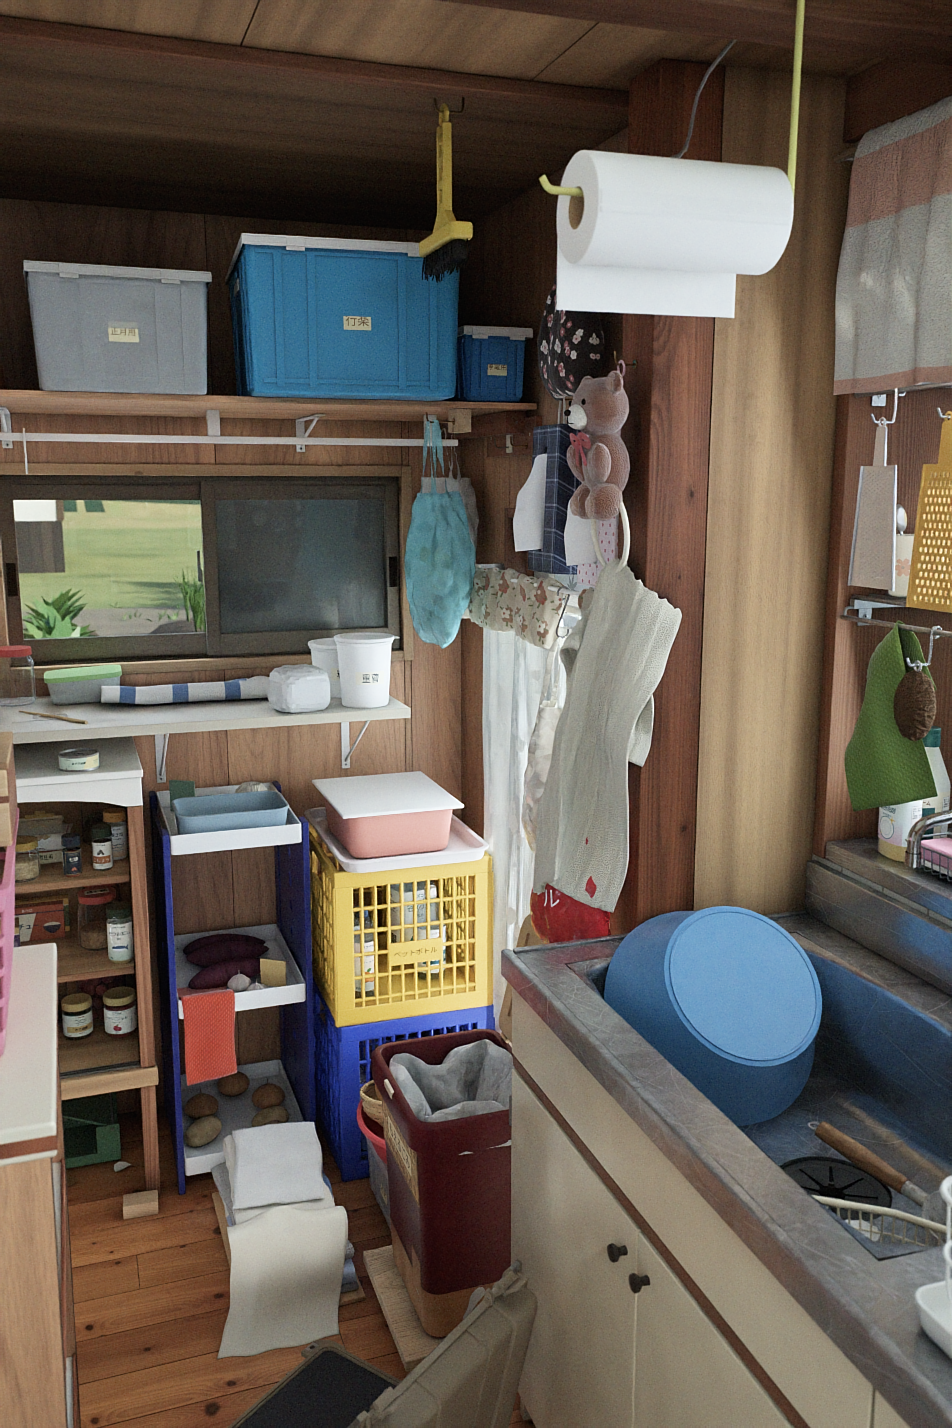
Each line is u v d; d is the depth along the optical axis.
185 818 2.440
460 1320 2.023
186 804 2.590
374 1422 1.424
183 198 2.452
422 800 2.608
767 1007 1.652
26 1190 1.089
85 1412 1.972
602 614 1.822
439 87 1.703
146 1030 2.476
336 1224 2.214
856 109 1.728
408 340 2.163
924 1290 1.015
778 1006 1.657
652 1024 1.653
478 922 2.594
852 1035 1.747
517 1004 1.798
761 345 1.778
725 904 1.933
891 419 1.827
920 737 1.665
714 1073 1.617
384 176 2.274
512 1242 1.888
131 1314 2.198
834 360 1.822
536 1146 1.758
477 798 2.910
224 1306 2.217
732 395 1.777
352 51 1.626
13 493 2.616
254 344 2.101
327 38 1.580
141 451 2.636
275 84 1.759
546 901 1.895
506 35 1.569
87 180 2.315
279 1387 1.863
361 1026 2.548
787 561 1.858
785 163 1.739
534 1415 1.840
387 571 2.890
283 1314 2.169
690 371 1.748
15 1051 1.218
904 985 1.688
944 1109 1.571
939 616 1.921
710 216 1.253
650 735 1.815
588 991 1.665
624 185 1.217
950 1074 1.558
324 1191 2.306
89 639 2.721
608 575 1.814
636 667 1.769
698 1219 1.295
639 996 1.680
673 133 1.676
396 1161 2.106
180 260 2.594
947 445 1.578
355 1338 2.133
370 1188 2.579
